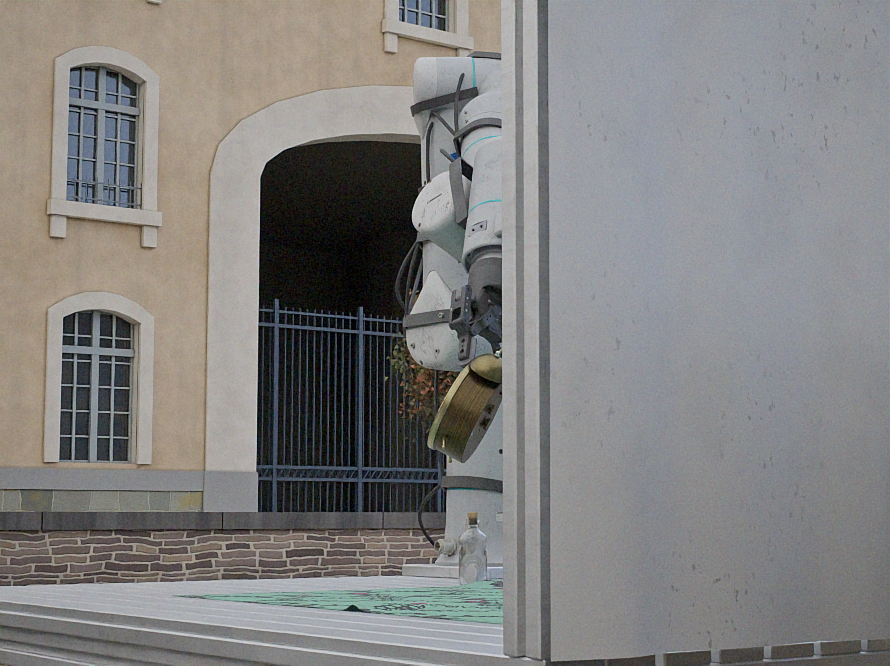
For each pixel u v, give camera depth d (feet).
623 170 3.790
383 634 4.350
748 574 3.948
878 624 4.196
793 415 4.130
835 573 4.167
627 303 3.757
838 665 4.189
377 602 5.885
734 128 4.056
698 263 3.956
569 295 3.667
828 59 4.320
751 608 3.945
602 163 3.752
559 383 3.633
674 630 3.814
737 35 4.095
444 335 8.219
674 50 3.980
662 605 3.784
